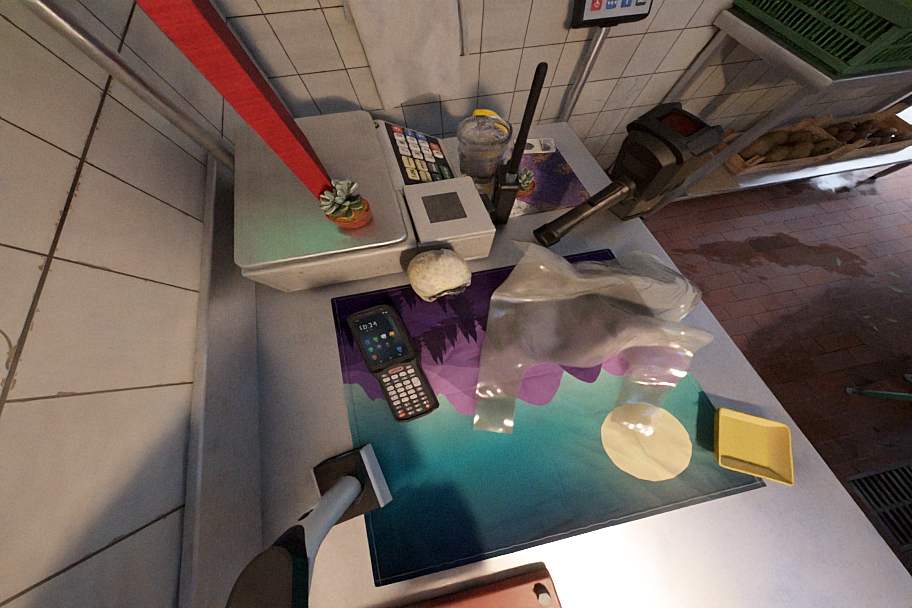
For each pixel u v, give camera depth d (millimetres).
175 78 415
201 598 221
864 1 627
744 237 1421
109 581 188
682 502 300
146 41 382
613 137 1355
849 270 1338
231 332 340
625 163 314
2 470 161
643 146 270
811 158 1313
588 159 520
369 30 706
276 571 173
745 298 1281
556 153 524
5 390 171
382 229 315
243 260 299
